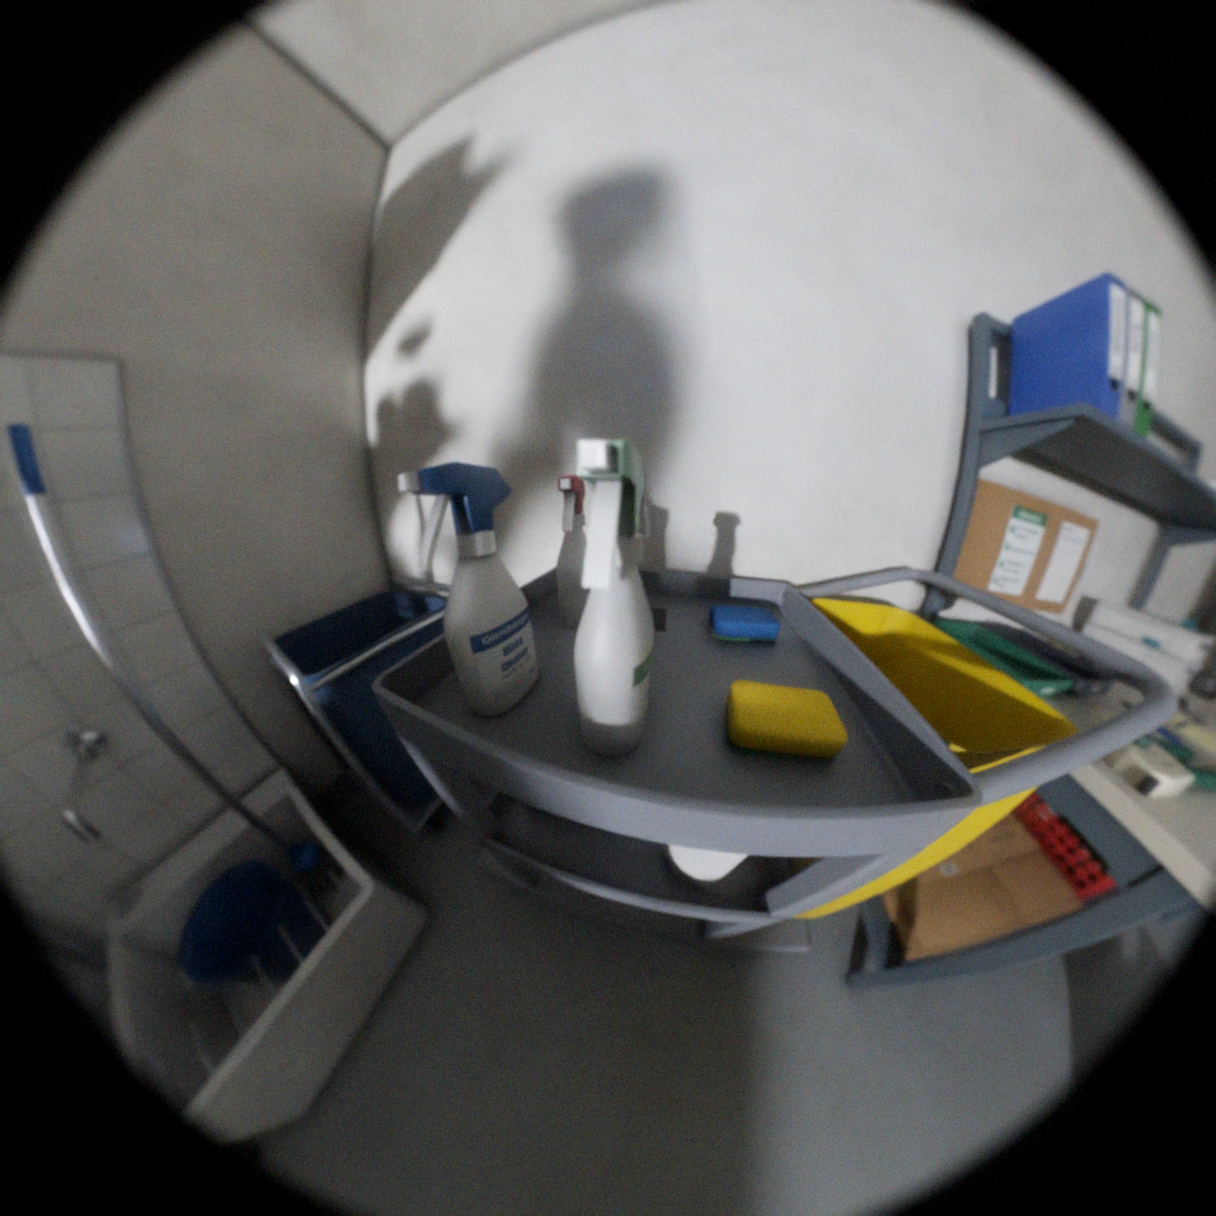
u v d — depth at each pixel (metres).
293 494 0.487
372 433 0.667
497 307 0.437
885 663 0.375
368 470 0.718
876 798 0.121
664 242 0.310
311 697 0.322
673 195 0.254
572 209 0.304
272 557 0.454
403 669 0.210
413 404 0.588
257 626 0.419
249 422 0.321
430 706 0.225
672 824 0.115
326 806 0.538
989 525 0.277
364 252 0.382
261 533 0.416
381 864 0.460
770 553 0.497
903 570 0.350
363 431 0.660
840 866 0.128
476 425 0.566
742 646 0.343
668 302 0.366
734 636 0.352
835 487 0.411
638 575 0.179
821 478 0.415
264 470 0.393
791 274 0.278
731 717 0.196
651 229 0.301
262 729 0.402
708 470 0.476
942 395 0.263
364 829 0.539
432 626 0.659
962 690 0.204
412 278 0.431
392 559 0.841
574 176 0.260
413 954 0.278
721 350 0.381
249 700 0.380
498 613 0.207
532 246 0.359
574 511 0.366
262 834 0.271
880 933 0.217
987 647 0.292
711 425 0.443
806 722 0.171
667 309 0.373
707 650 0.337
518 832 0.334
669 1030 0.194
